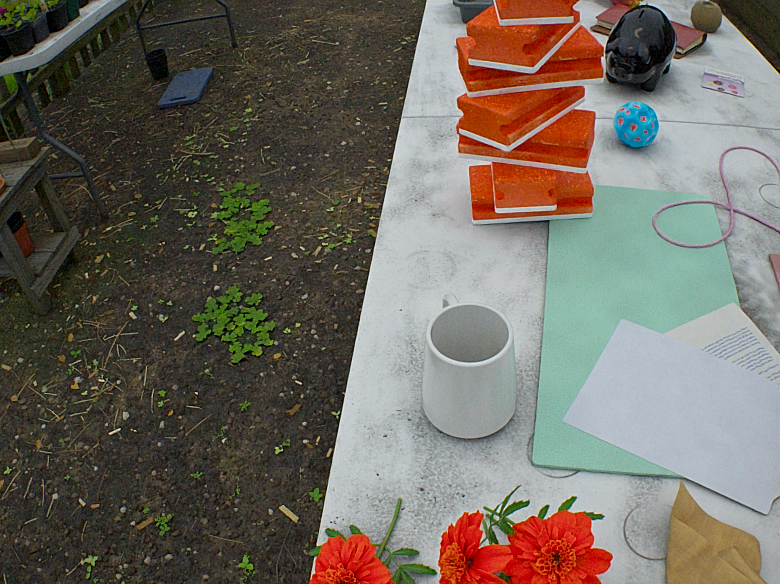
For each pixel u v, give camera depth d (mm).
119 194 2299
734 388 541
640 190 783
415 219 781
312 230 1999
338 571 427
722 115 934
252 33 3510
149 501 1318
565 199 740
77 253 1987
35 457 1412
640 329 609
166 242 2034
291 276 1848
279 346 1646
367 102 2641
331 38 3286
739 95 985
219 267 1908
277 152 2393
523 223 758
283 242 1970
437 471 522
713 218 730
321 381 1550
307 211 2081
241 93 2856
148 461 1398
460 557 385
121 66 3420
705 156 844
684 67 1077
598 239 717
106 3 1903
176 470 1378
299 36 3361
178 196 2226
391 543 476
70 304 1845
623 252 697
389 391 590
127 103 2967
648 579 427
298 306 1753
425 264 718
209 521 1275
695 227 720
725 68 1075
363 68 2922
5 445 1442
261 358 1621
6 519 1271
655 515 467
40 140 2800
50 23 1711
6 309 1855
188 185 2284
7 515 1280
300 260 1899
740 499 459
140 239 2061
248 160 2370
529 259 709
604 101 981
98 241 2082
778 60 2839
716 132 894
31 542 1228
